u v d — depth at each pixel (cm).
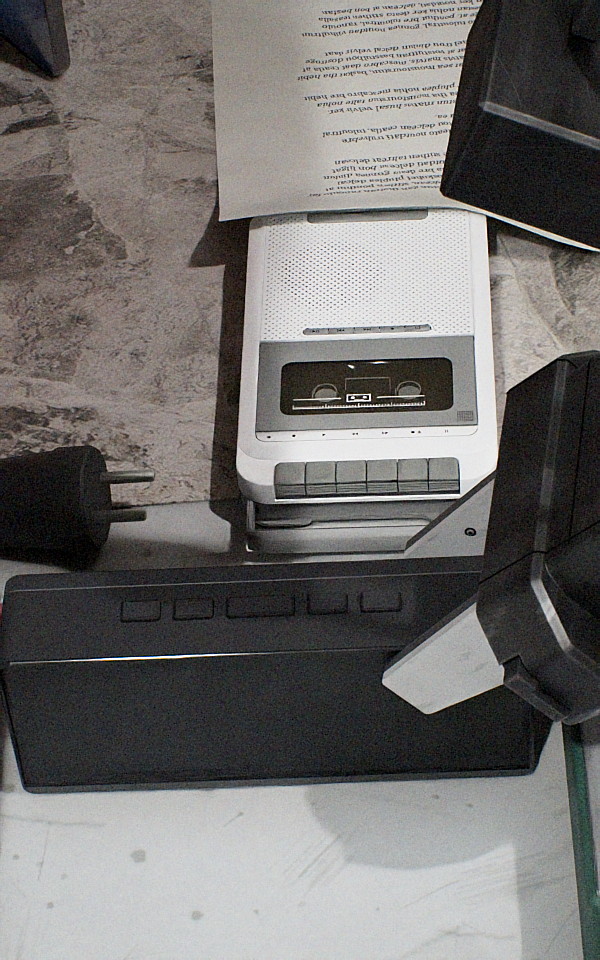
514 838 78.3
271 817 79.6
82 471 86.0
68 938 76.8
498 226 99.1
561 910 76.2
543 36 61.1
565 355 74.9
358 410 89.4
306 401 90.0
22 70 108.9
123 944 76.5
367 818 79.3
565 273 96.8
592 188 60.1
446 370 90.6
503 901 76.6
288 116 105.0
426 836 78.6
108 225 100.9
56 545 86.9
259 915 76.9
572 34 61.5
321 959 75.6
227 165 103.0
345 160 102.6
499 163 60.0
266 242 95.5
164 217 101.0
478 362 89.9
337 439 87.7
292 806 79.8
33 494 86.2
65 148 104.7
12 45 110.1
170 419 92.6
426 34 108.5
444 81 106.0
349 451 87.4
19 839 79.7
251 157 103.2
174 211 101.2
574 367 74.7
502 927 76.0
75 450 86.9
